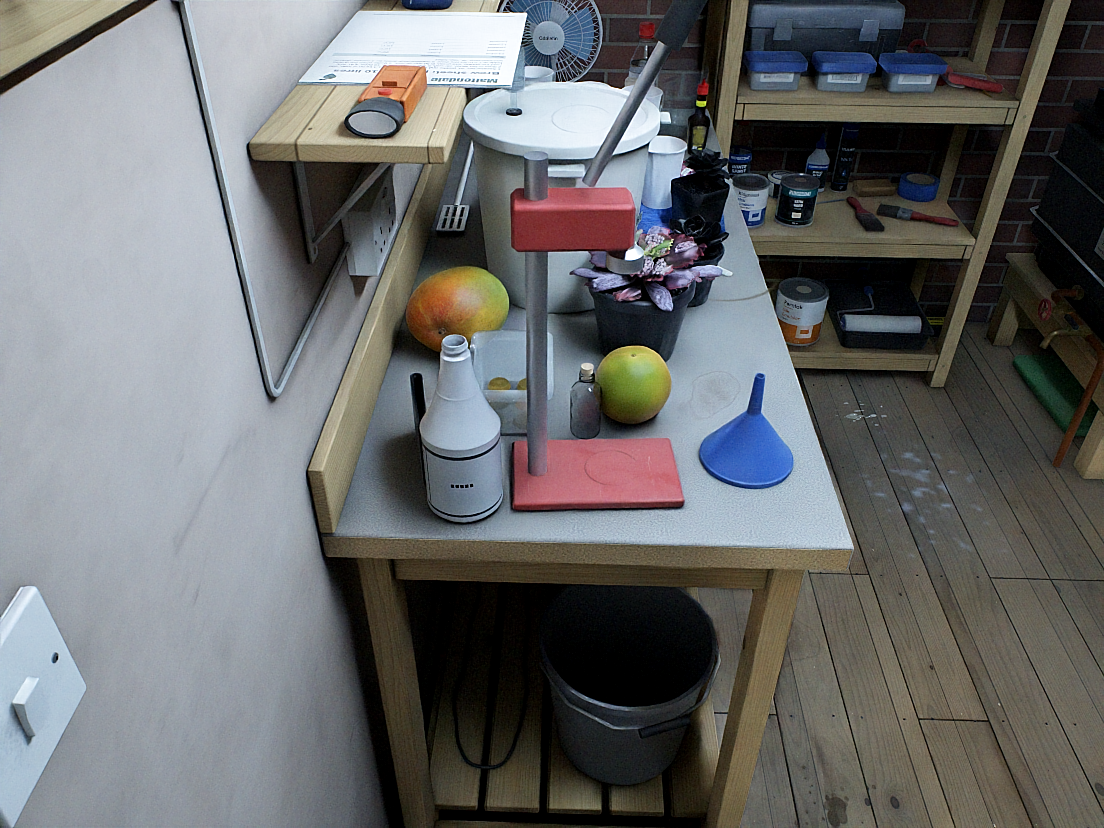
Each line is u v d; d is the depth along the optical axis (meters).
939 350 2.712
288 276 0.880
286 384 0.881
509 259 1.358
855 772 1.737
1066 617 2.051
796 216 2.513
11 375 0.447
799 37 2.334
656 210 1.695
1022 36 2.531
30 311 0.462
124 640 0.569
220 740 0.733
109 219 0.538
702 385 1.241
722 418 1.181
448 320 1.227
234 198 0.735
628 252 0.893
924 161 2.757
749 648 1.170
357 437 1.097
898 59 2.284
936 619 2.043
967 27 2.521
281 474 0.872
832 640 1.993
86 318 0.515
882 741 1.792
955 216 2.602
